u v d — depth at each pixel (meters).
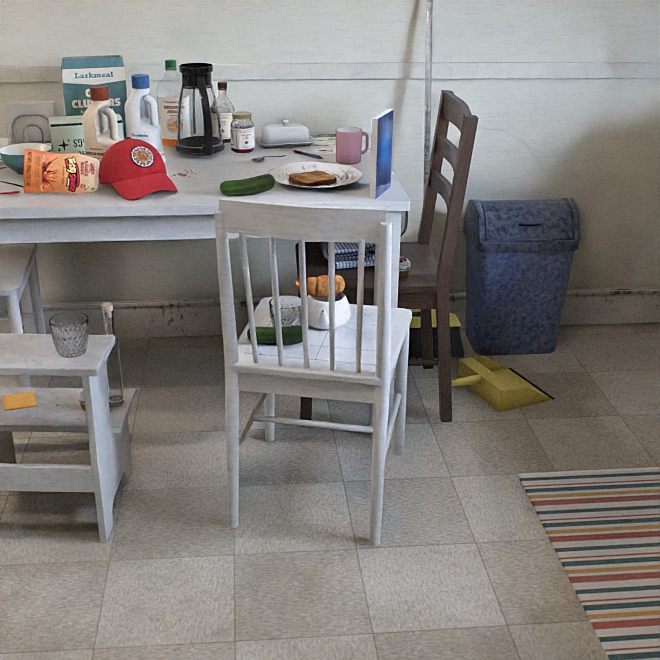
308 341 2.428
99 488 2.337
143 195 2.521
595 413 3.036
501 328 3.366
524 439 2.886
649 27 3.247
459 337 3.392
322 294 2.459
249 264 3.467
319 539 2.426
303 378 2.288
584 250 3.566
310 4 3.116
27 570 2.301
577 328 3.640
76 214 2.486
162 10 3.082
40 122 3.095
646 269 3.622
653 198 3.506
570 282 3.615
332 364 2.274
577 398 3.127
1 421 2.456
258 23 3.126
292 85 3.219
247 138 2.993
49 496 2.587
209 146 2.870
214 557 2.355
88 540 2.412
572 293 3.614
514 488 2.645
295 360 2.333
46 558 2.344
